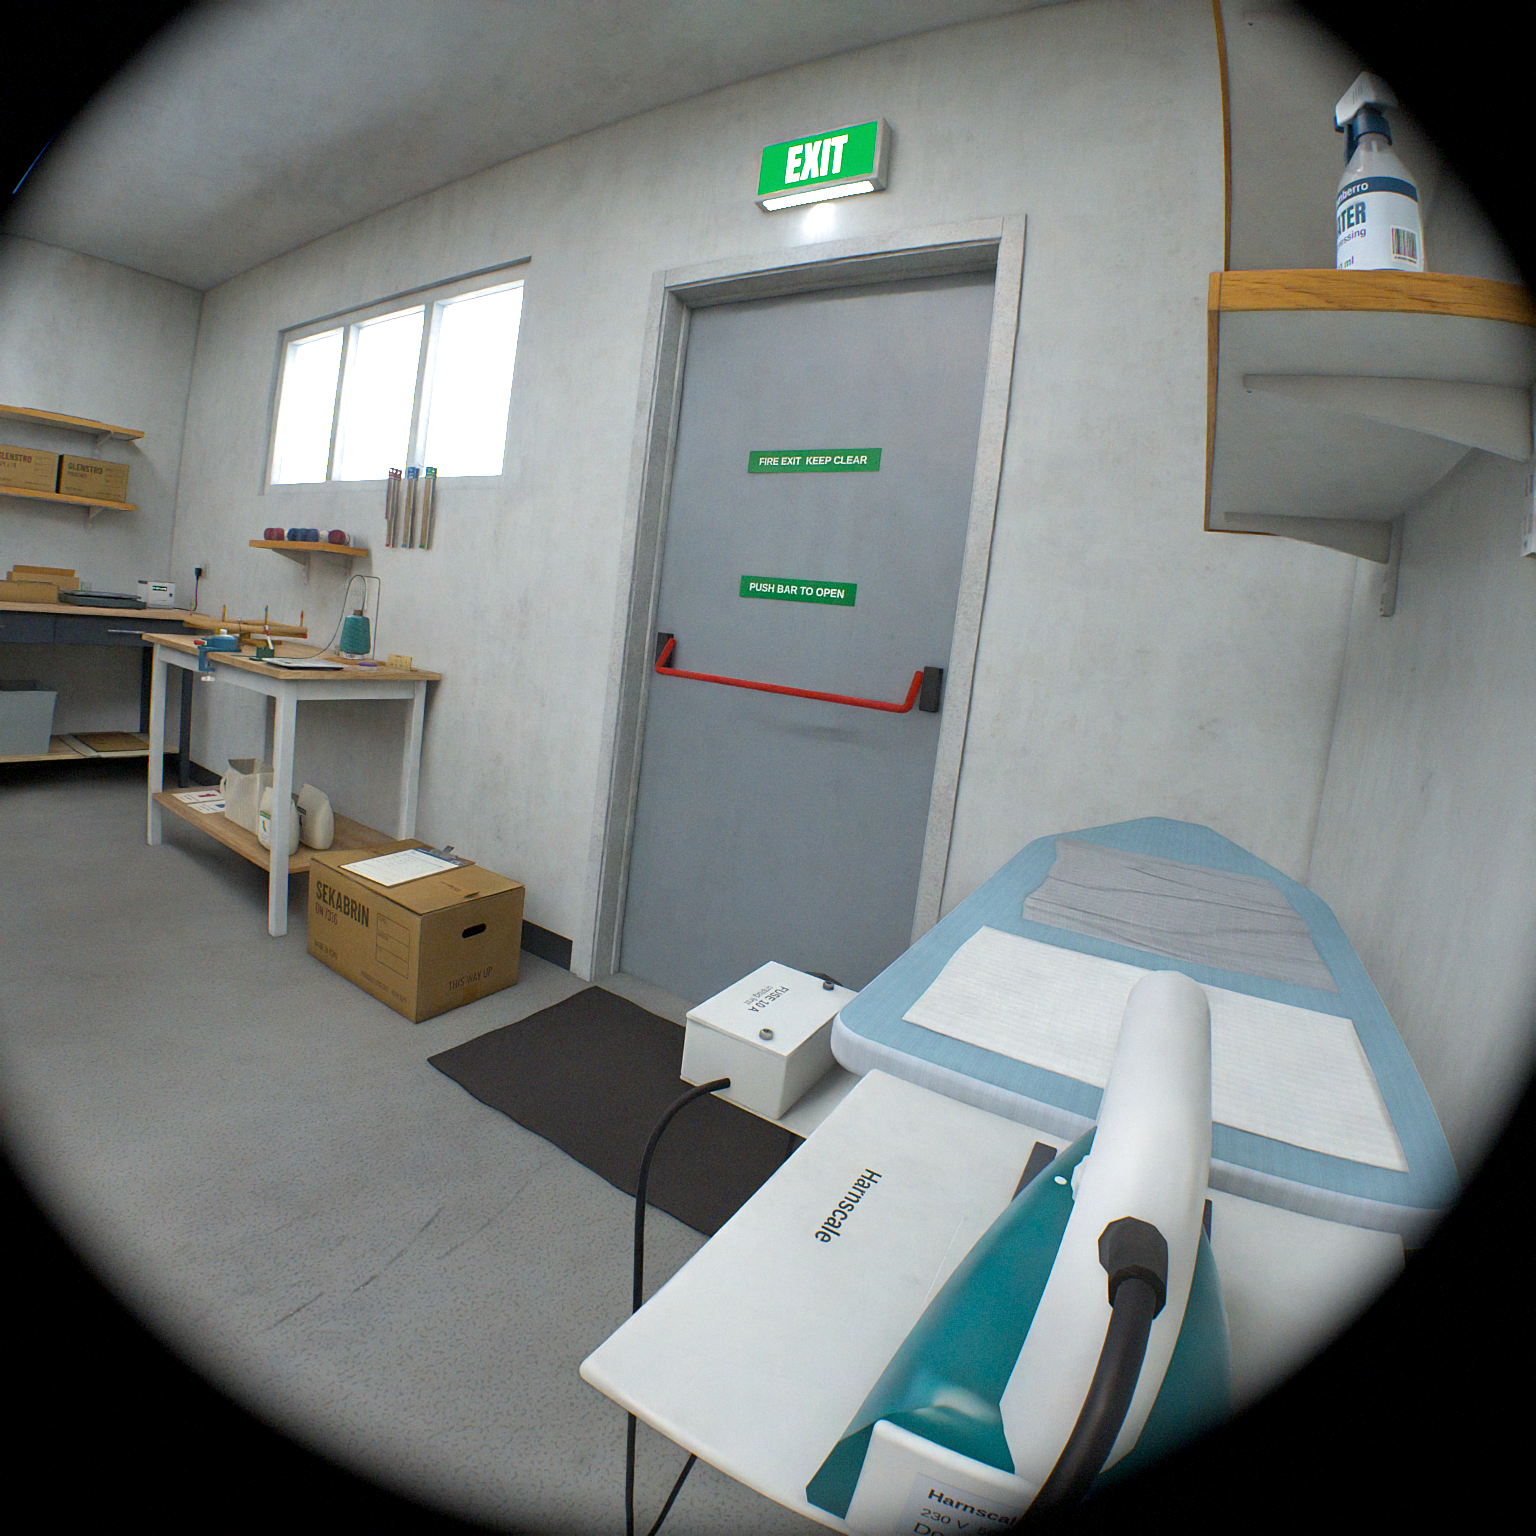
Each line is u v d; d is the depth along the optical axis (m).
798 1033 0.512
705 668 2.231
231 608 3.593
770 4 1.727
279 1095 1.545
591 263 2.333
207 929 2.245
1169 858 1.025
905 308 1.909
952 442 1.849
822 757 2.032
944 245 1.741
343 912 2.102
